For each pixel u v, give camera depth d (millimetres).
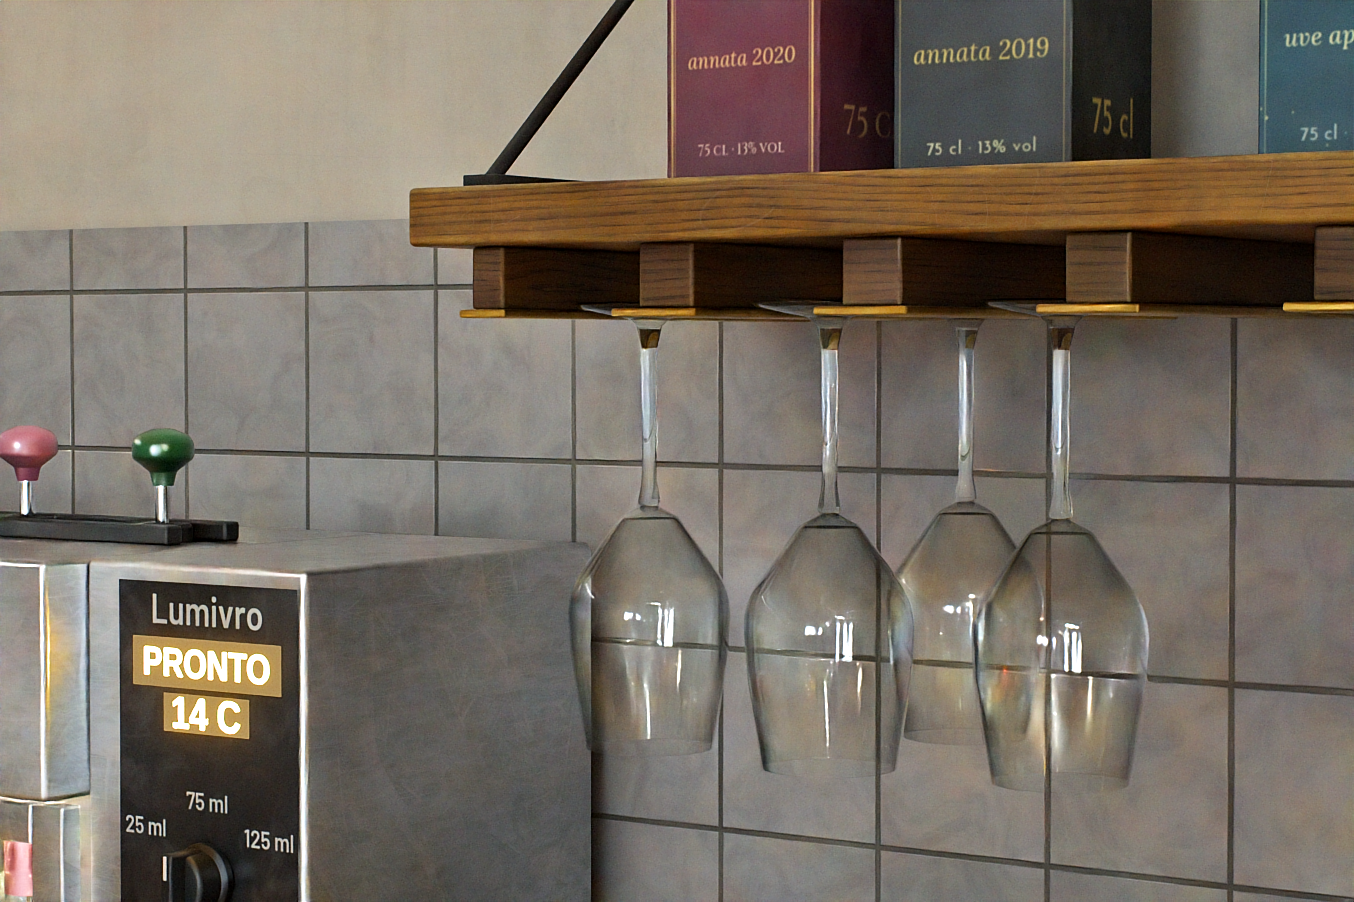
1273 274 1308
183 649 1509
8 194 1962
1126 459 1496
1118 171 1172
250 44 1835
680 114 1419
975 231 1211
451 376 1744
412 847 1536
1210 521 1471
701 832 1652
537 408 1709
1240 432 1460
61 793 1537
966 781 1554
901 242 1248
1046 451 1521
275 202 1827
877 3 1405
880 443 1578
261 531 1768
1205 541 1472
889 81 1414
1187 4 1476
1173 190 1158
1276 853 1456
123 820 1538
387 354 1772
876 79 1405
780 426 1614
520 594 1609
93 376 1914
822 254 1400
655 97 1662
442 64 1749
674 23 1420
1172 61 1481
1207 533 1472
